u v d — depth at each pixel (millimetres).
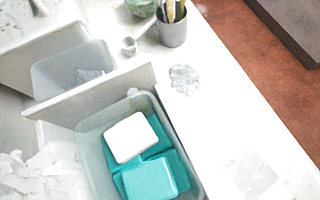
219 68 520
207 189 325
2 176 162
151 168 276
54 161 245
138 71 336
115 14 633
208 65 526
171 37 514
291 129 1290
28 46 383
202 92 501
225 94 492
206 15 1716
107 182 322
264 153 431
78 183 257
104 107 403
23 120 514
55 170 230
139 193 266
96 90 332
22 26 381
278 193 401
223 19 1680
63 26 373
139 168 278
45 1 400
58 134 372
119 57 569
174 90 511
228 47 1573
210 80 510
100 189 295
